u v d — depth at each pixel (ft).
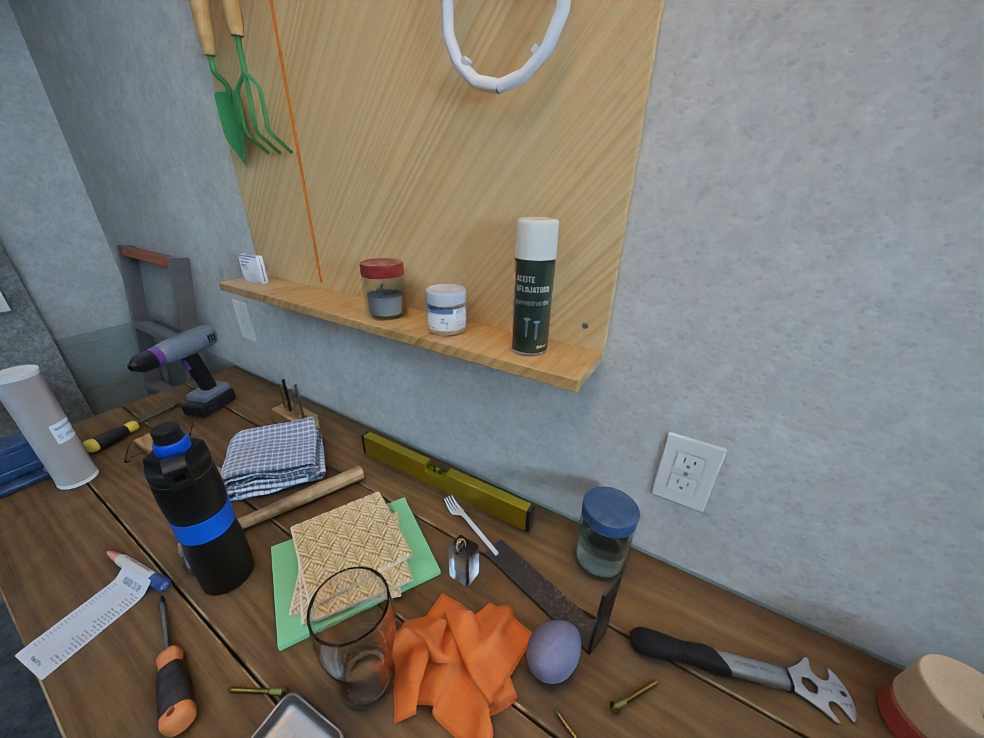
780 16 1.076
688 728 1.382
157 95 2.939
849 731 1.373
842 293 1.231
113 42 2.994
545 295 1.540
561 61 1.372
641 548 2.067
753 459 1.577
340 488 2.419
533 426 2.153
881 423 1.302
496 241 1.790
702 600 1.808
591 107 1.377
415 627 1.580
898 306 1.171
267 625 1.695
